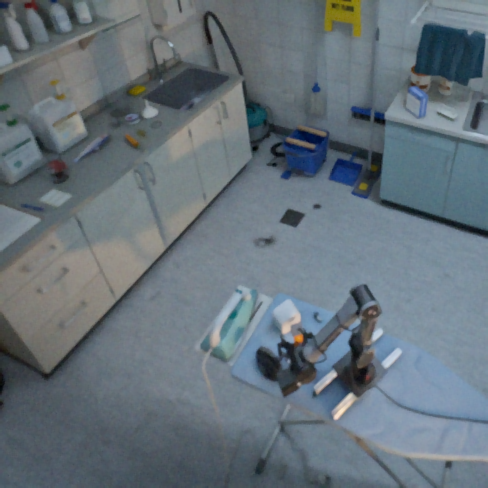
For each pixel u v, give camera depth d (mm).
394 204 3307
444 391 1474
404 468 1981
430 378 1506
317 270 2829
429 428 1382
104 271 2332
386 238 3068
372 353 1391
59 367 2278
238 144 3311
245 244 2977
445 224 3197
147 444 2017
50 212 2002
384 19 3041
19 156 2126
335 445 2043
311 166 3476
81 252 2160
